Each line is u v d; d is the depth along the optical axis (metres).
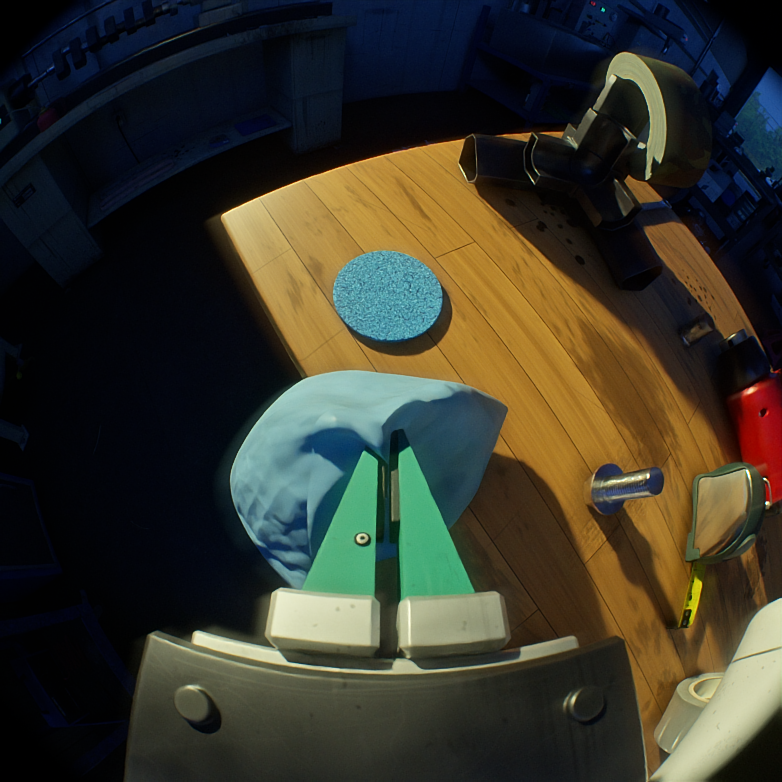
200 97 1.130
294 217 0.232
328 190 0.245
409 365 0.203
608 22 1.113
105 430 0.940
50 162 0.595
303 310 0.207
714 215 1.073
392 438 0.100
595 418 0.207
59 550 0.751
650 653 0.152
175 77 0.919
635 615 0.163
